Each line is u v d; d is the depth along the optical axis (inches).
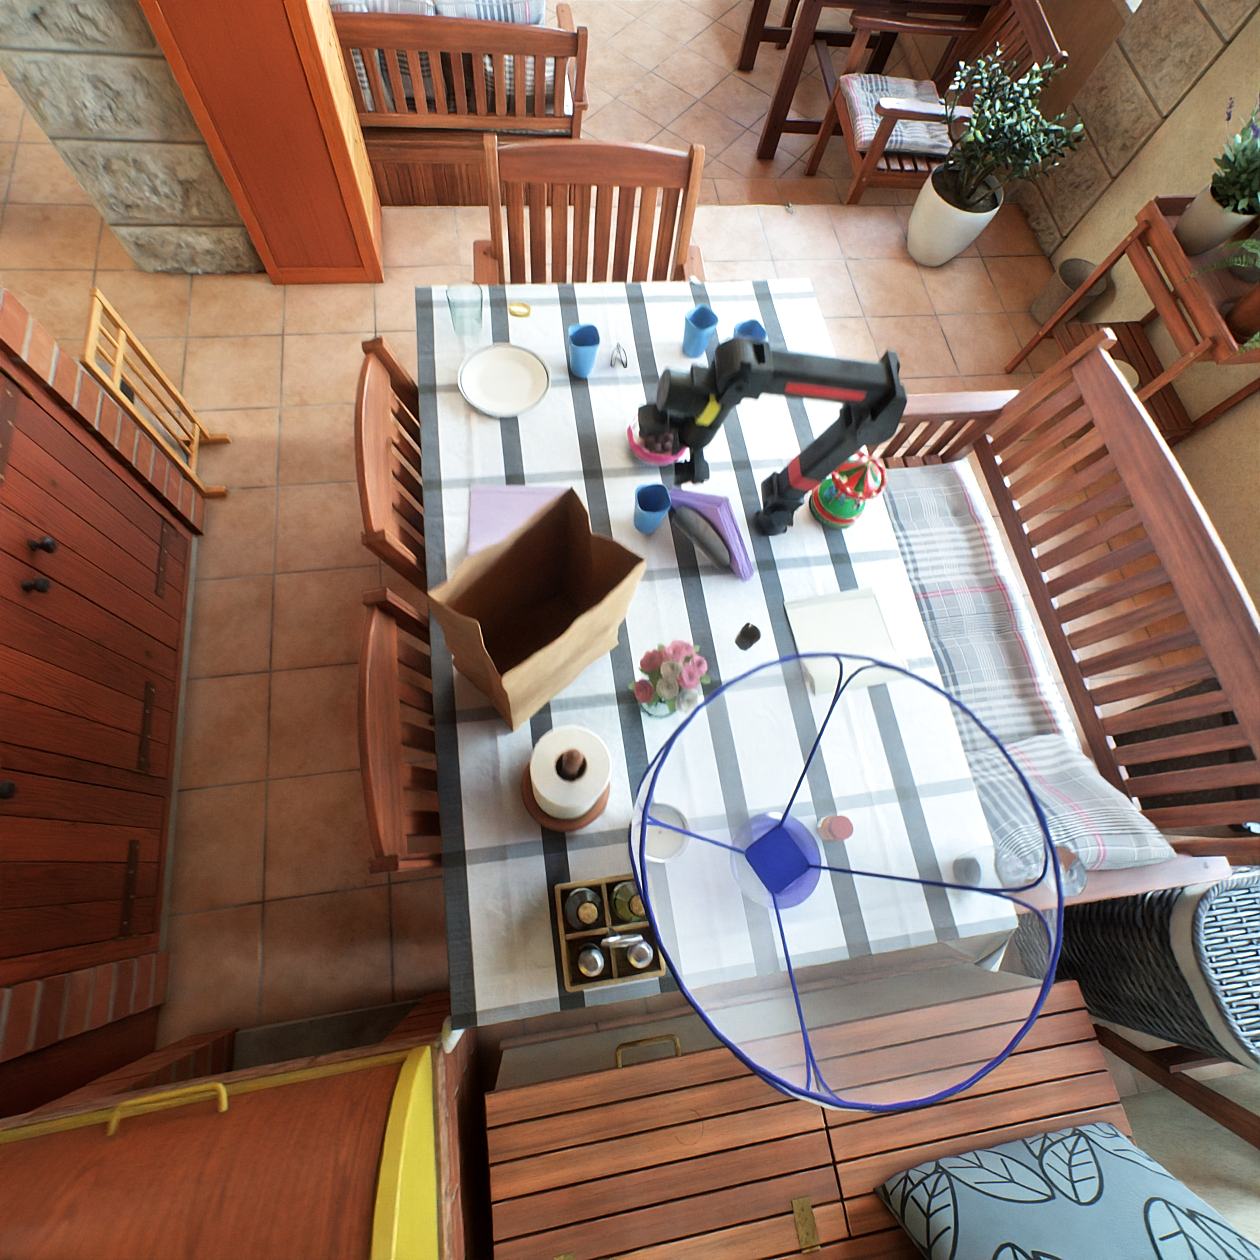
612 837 43.71
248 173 80.64
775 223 110.76
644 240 68.90
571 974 40.31
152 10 65.55
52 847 51.49
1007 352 105.81
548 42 87.43
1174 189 93.84
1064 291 102.54
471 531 50.41
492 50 87.56
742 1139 49.53
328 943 66.55
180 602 74.56
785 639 50.09
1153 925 56.73
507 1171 47.34
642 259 70.60
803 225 111.31
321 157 80.05
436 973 66.64
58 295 90.60
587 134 130.39
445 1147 40.69
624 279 72.28
